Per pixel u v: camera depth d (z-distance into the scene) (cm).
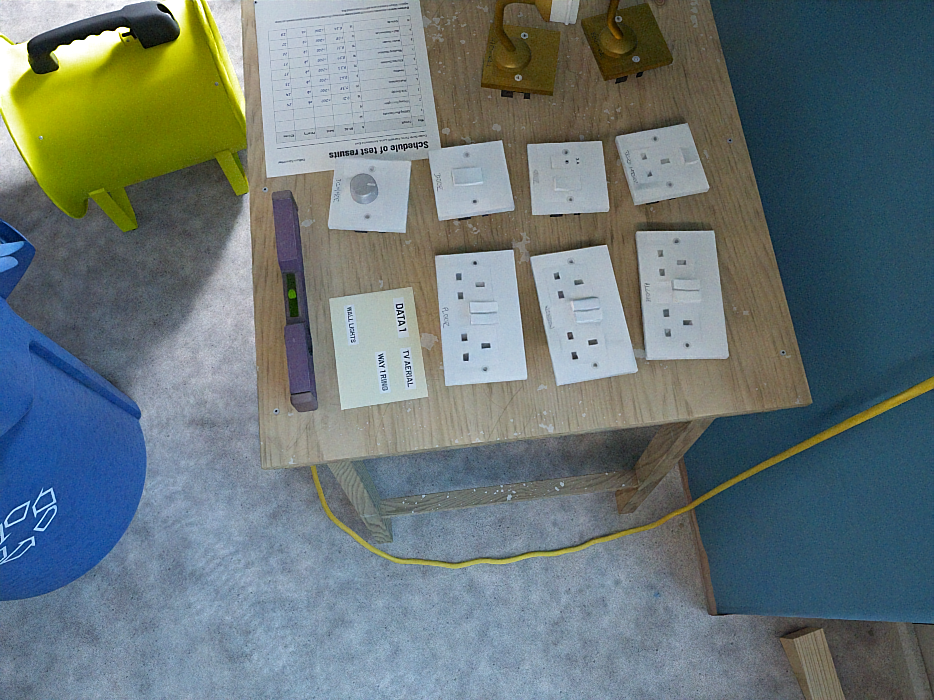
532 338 88.9
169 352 172.0
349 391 86.9
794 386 87.3
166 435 166.6
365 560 159.1
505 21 101.6
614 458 165.4
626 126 97.1
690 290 86.2
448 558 159.3
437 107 97.8
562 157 91.2
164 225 181.0
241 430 166.9
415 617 155.9
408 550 159.7
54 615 155.9
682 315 85.6
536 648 154.3
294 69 99.2
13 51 150.2
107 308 175.0
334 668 153.1
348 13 101.8
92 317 174.4
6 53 150.0
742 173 95.2
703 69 99.5
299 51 100.0
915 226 76.8
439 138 96.4
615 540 160.4
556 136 96.6
